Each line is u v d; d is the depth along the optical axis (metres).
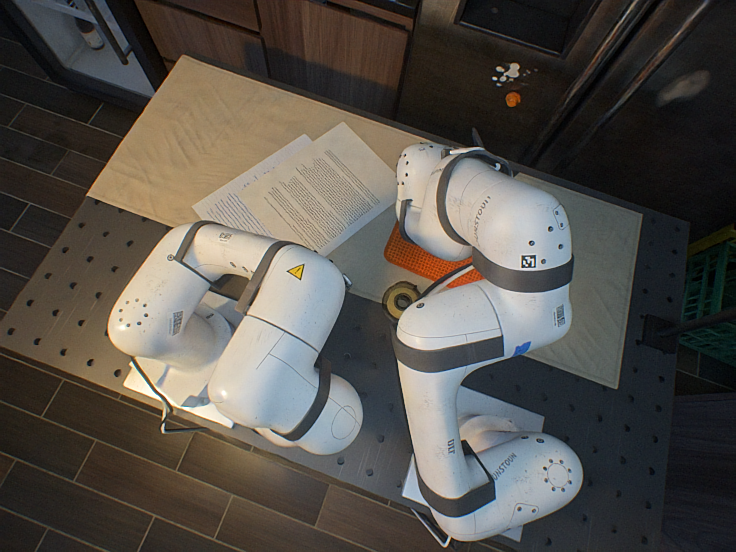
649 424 0.770
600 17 0.768
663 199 1.117
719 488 1.167
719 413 1.250
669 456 1.374
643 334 0.823
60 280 0.789
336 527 1.417
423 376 0.392
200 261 0.515
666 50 0.717
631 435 0.762
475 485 0.444
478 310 0.394
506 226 0.373
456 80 1.005
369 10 1.026
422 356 0.384
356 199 0.883
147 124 0.911
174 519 1.395
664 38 0.762
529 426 0.741
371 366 0.785
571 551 0.694
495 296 0.403
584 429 0.760
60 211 1.730
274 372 0.376
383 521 1.431
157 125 0.914
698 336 1.608
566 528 0.705
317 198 0.877
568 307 0.406
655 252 0.890
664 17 0.732
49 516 1.375
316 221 0.861
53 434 1.456
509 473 0.456
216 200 0.863
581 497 0.722
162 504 1.407
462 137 1.171
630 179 1.094
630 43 0.794
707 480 1.211
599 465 0.741
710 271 1.603
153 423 1.487
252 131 0.925
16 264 1.645
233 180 0.881
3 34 2.009
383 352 0.783
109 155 1.830
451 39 0.913
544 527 0.703
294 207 0.868
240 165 0.895
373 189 0.894
